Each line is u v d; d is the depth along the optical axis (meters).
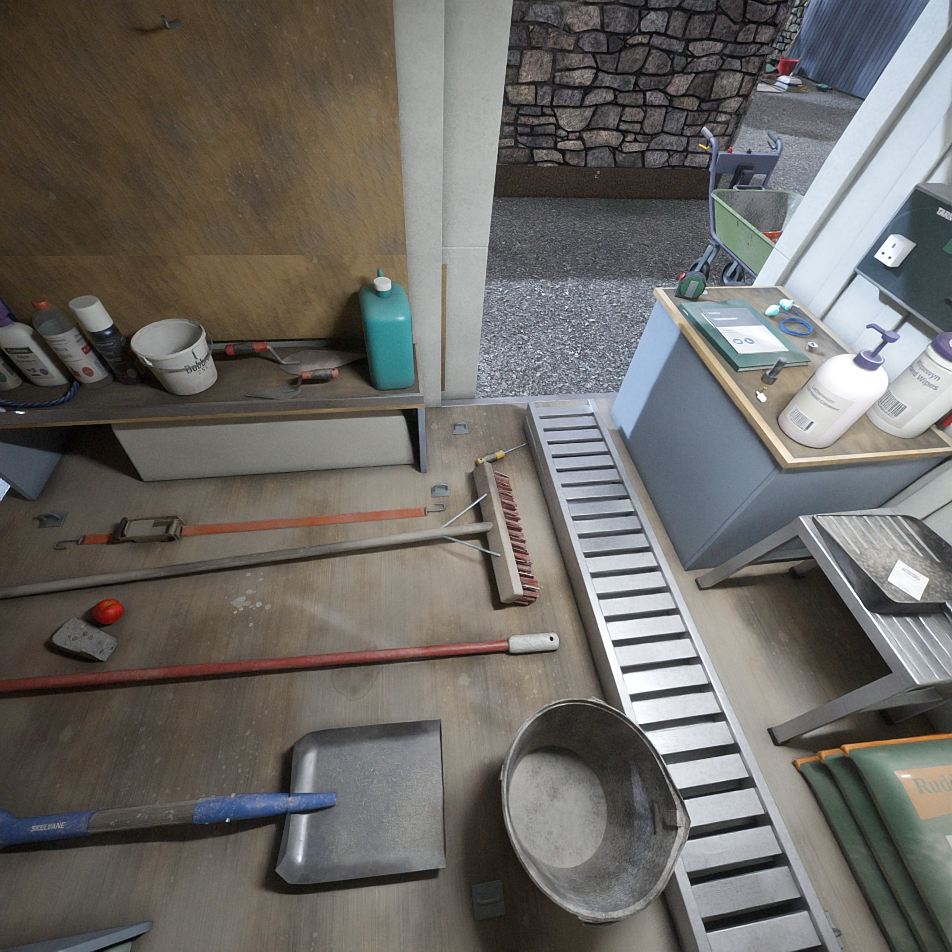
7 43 0.814
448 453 1.576
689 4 3.671
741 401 1.047
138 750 0.973
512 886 0.872
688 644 1.099
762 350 1.153
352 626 1.171
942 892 0.737
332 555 1.297
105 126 0.926
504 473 1.534
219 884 0.848
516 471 1.543
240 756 0.977
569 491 1.379
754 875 0.831
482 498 1.348
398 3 0.849
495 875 0.880
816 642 1.223
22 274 1.134
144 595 1.189
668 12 3.723
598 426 1.564
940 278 0.951
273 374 1.308
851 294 1.227
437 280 1.326
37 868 0.846
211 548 1.287
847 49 9.211
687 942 0.789
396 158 1.043
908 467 1.029
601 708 0.847
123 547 1.272
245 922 0.818
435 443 1.602
